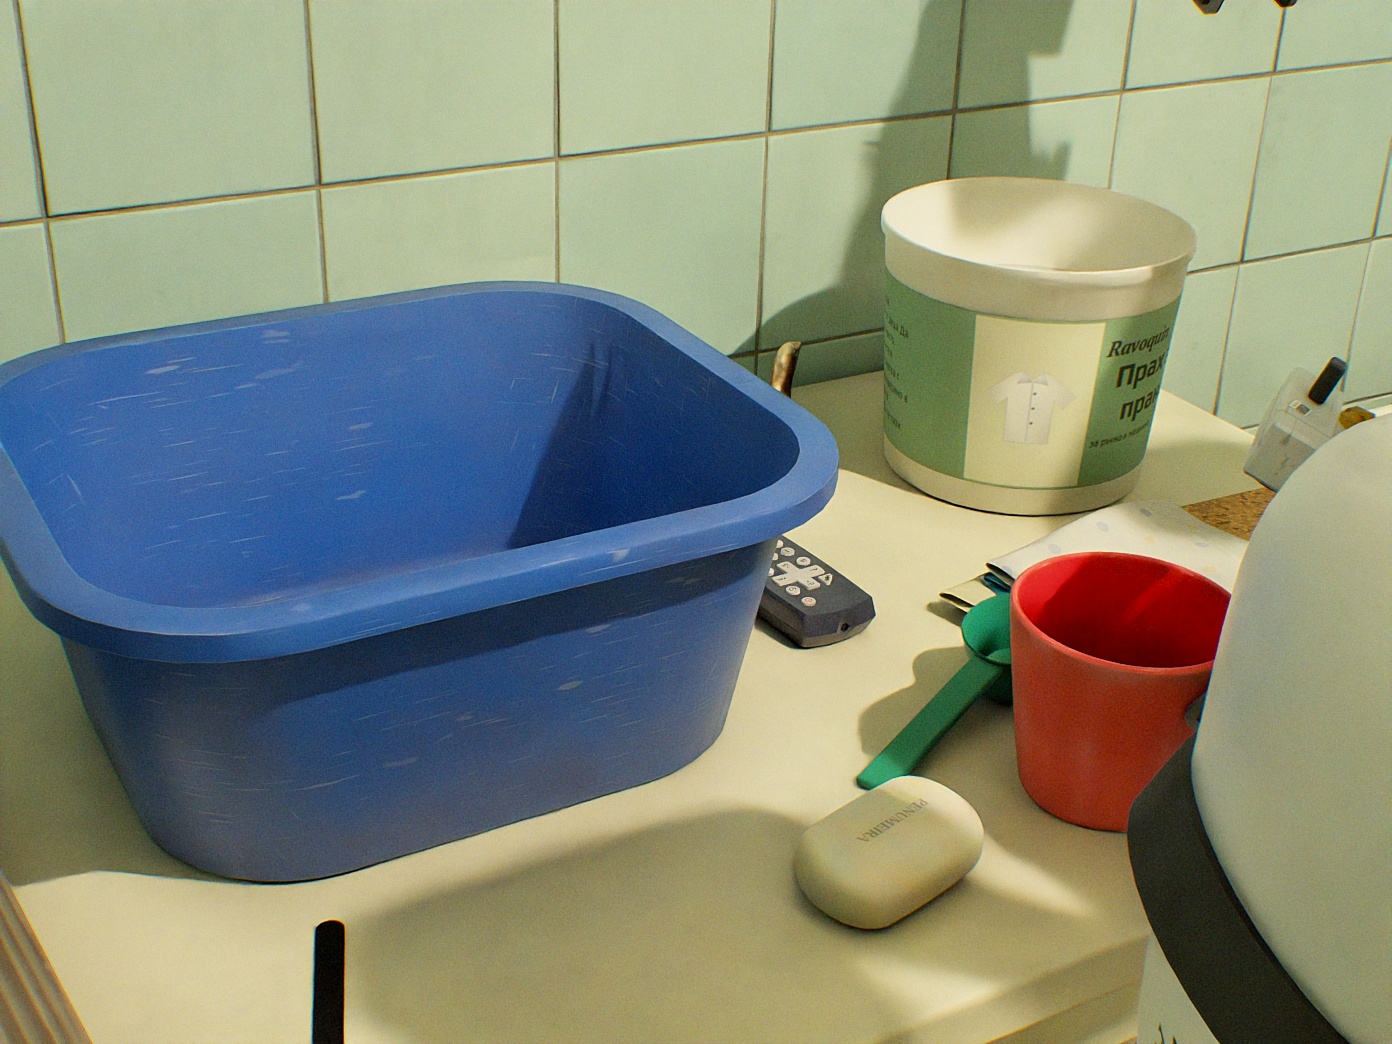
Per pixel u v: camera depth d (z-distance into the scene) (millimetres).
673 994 719
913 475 1134
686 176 1180
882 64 1222
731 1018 708
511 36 1079
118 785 830
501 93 1091
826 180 1238
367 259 1091
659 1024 703
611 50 1116
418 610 694
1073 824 829
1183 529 1056
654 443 954
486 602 708
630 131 1146
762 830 817
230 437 945
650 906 767
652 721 821
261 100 1020
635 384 967
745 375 898
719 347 1250
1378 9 1439
